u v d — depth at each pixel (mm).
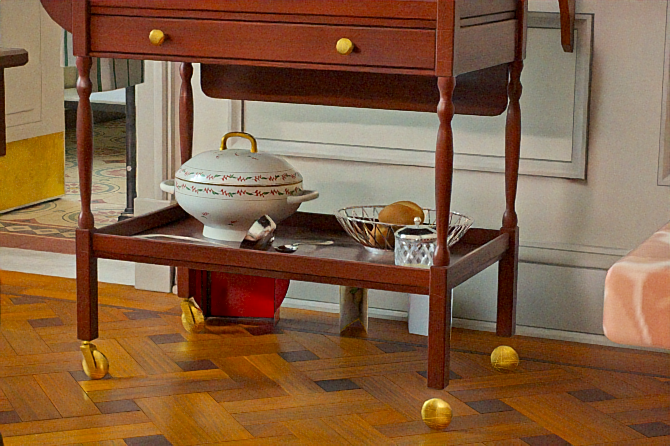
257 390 3189
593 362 3433
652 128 3481
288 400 3126
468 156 3657
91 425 2953
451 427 2975
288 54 2947
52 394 3141
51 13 3138
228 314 3761
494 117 3623
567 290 3600
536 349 3531
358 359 3427
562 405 3122
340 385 3233
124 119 7455
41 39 5123
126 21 3074
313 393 3176
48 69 5168
